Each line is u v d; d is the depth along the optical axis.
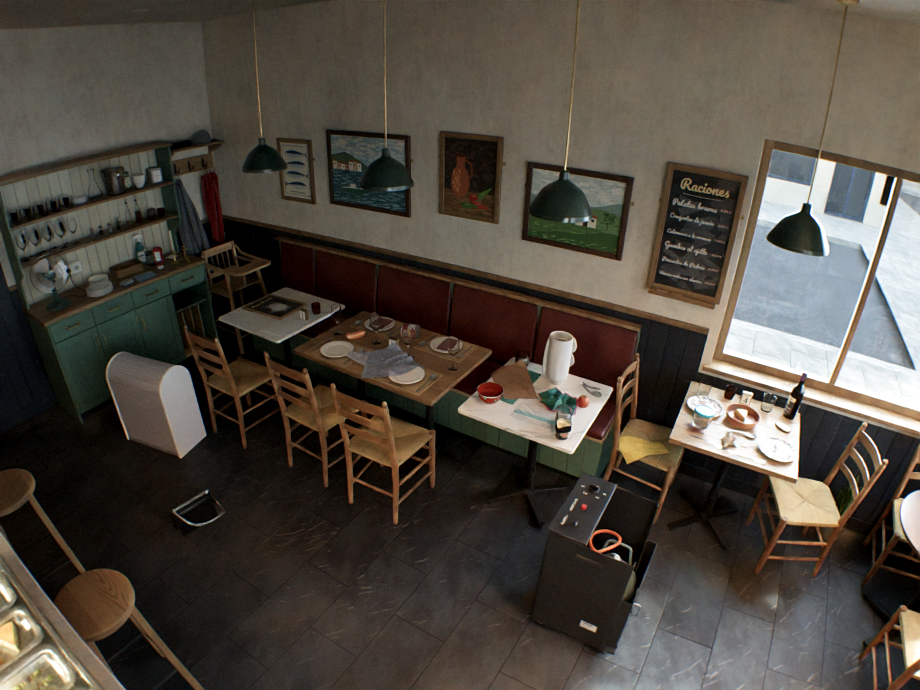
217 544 2.875
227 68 4.143
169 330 4.267
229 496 3.217
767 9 2.179
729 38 2.337
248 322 3.673
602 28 2.636
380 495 3.305
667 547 2.967
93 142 3.649
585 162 3.022
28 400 3.714
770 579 2.722
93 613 1.629
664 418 3.438
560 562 2.219
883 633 2.071
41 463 3.308
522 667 2.322
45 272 3.340
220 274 4.770
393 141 3.617
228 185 4.744
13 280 3.400
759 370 3.084
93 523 2.900
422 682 2.244
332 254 4.333
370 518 3.132
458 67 3.155
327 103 3.778
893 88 2.026
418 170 3.631
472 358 3.327
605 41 2.660
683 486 3.422
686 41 2.452
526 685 2.241
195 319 4.638
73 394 3.612
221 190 4.828
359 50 3.448
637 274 3.148
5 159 3.096
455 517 3.166
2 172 3.105
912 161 2.109
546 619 2.442
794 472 2.425
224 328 4.783
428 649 2.397
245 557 2.813
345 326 3.658
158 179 4.080
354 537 2.997
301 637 2.410
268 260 4.686
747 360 3.101
